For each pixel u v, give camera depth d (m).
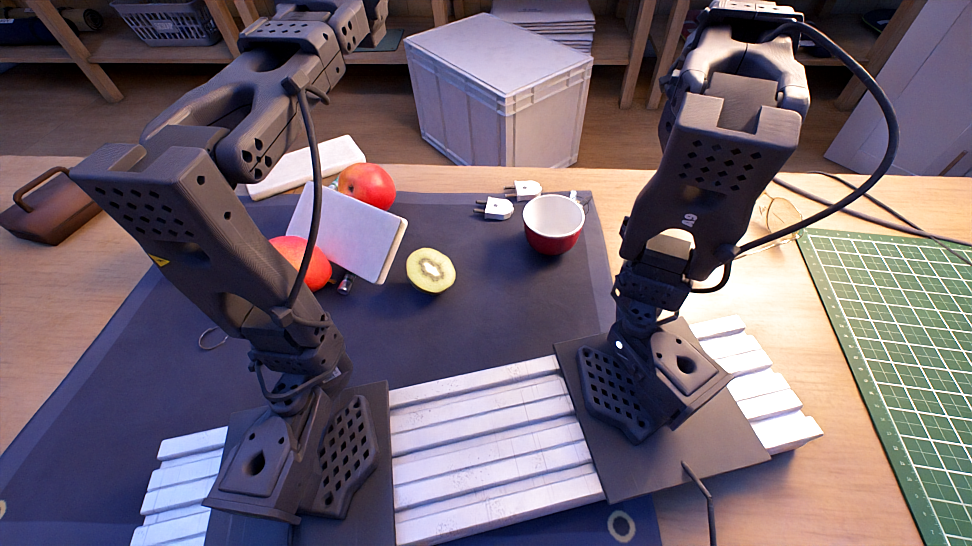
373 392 0.354
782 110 0.176
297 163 0.636
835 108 1.860
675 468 0.307
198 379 0.417
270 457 0.254
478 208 0.574
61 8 2.095
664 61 1.731
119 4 1.838
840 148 1.555
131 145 0.171
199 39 1.966
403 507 0.302
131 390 0.412
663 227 0.245
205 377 0.419
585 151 1.700
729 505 0.332
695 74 0.201
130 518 0.337
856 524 0.321
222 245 0.182
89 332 0.460
